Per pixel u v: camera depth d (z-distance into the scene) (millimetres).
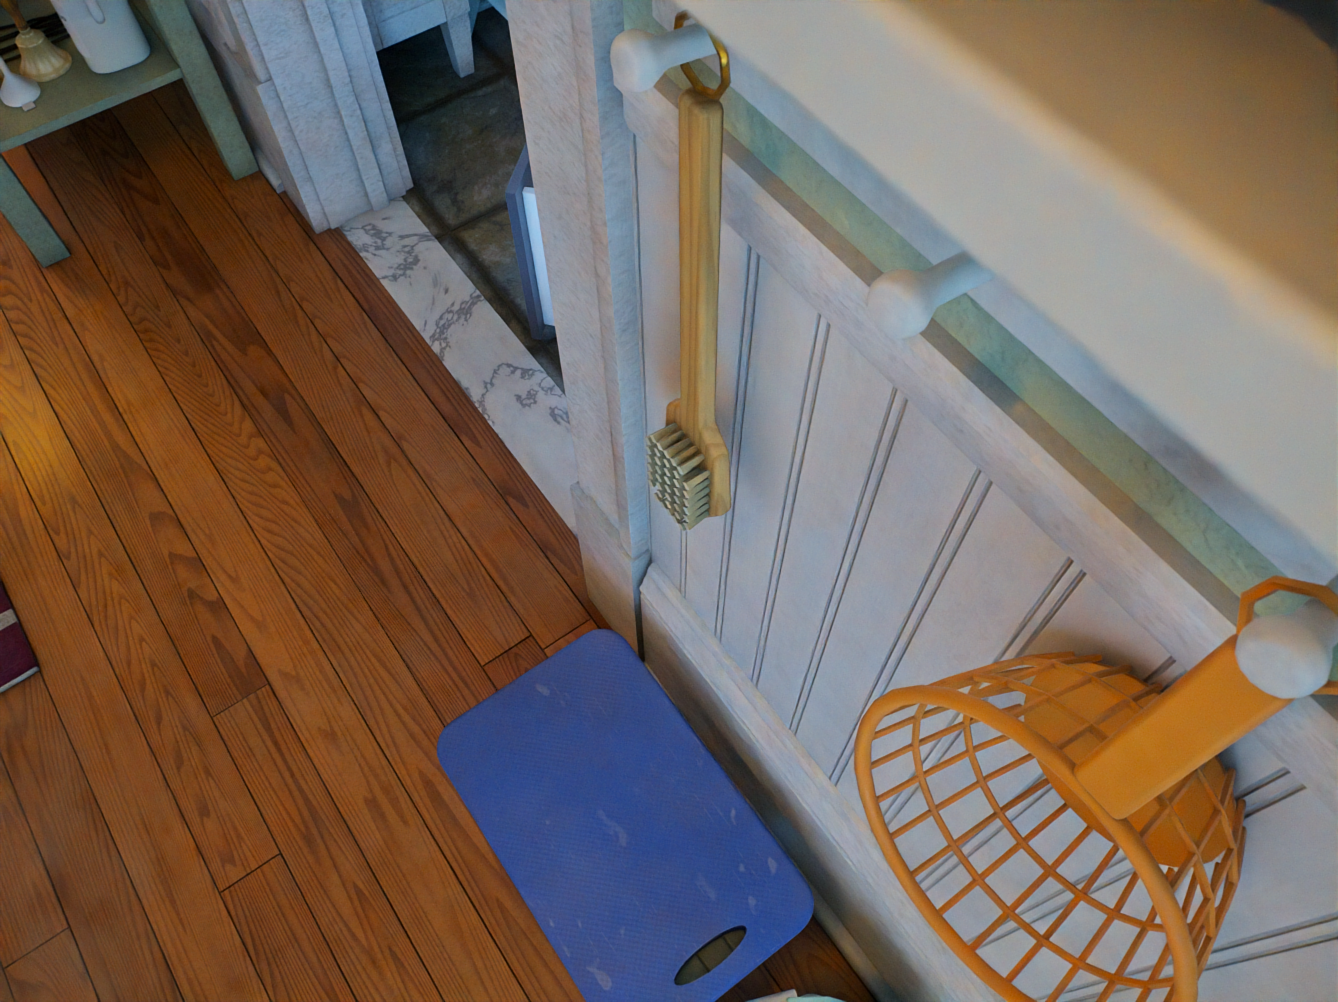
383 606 1488
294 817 1341
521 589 1500
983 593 601
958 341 496
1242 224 84
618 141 672
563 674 1194
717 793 1124
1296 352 81
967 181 102
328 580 1510
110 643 1464
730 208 590
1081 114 91
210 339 1735
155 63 1722
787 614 903
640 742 1153
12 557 1534
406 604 1490
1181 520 433
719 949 1072
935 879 943
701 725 1331
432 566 1519
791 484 749
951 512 584
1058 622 551
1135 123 90
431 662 1445
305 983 1243
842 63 108
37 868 1312
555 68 678
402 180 1881
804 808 1113
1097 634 527
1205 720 354
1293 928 518
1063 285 98
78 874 1308
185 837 1329
